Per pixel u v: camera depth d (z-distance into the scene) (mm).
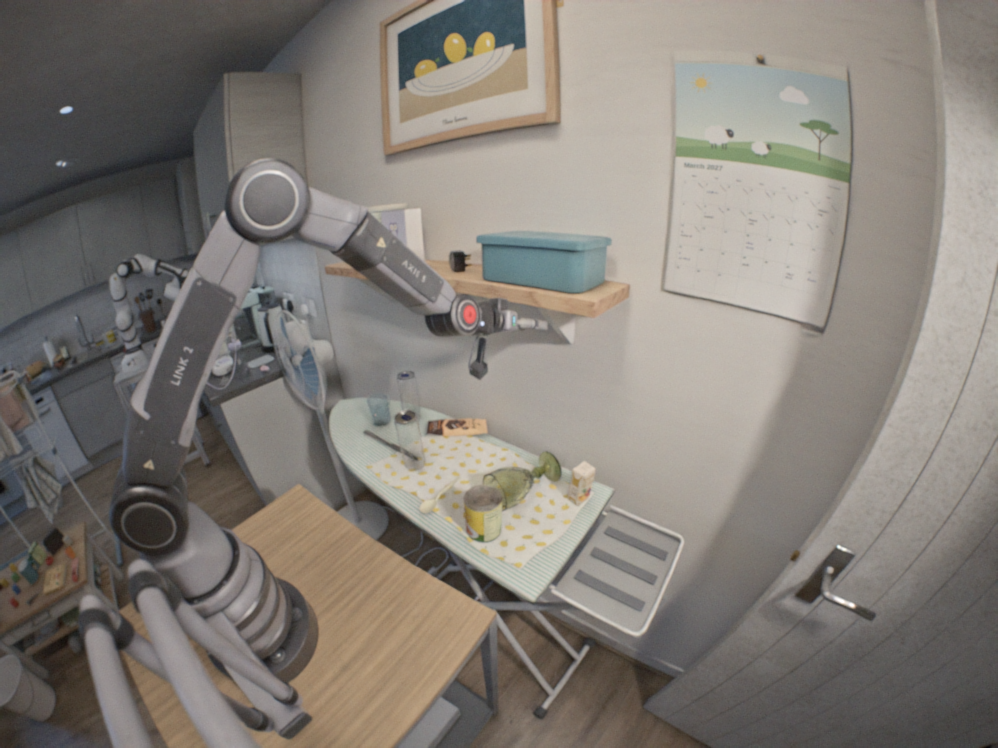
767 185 419
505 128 655
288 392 1472
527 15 505
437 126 763
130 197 1820
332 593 542
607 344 739
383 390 1439
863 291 375
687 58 396
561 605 664
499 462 924
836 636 366
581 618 1200
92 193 1660
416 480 867
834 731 328
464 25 589
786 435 545
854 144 293
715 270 533
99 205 1616
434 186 863
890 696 232
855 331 405
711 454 666
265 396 1385
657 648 990
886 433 293
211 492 1894
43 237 1272
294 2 716
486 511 645
